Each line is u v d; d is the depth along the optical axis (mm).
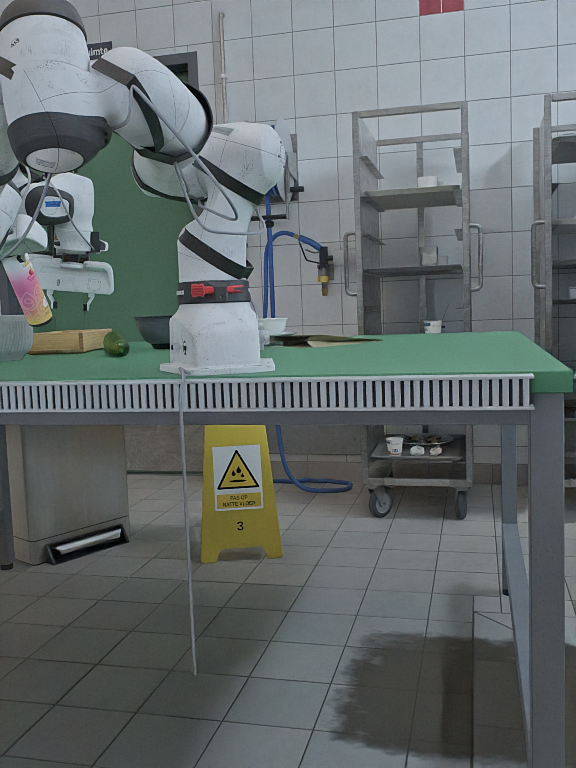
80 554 2812
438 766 1455
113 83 948
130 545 2911
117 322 4143
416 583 2406
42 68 904
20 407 1146
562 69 3391
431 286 3623
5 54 924
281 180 3452
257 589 2406
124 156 4035
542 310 3291
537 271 3404
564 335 3505
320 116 3664
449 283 3602
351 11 3579
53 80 906
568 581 2374
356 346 1735
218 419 1116
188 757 1515
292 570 2567
